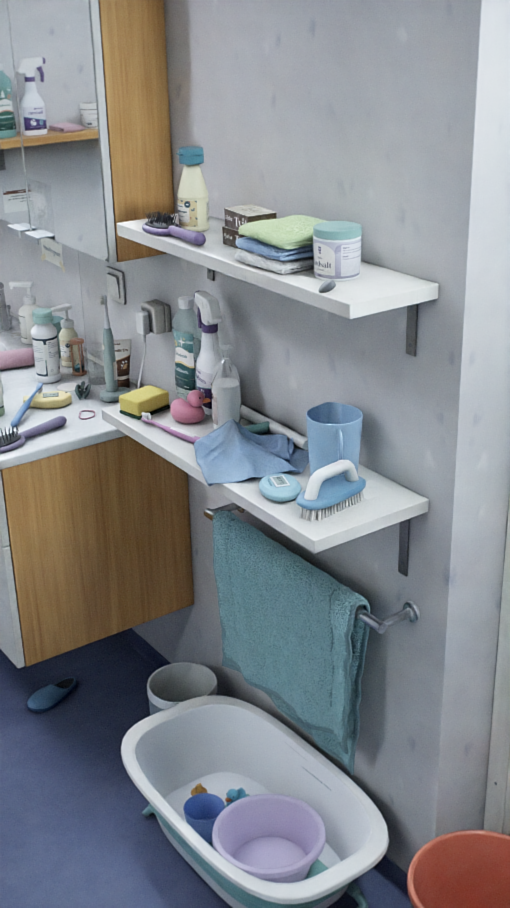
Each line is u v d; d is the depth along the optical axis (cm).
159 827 261.6
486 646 216.0
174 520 277.7
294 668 234.4
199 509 275.4
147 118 238.3
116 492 264.9
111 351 270.0
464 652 212.5
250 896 223.0
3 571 255.9
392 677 225.3
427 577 207.9
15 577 256.4
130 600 277.9
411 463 203.4
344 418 211.3
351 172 197.0
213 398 229.8
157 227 221.1
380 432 208.6
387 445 207.9
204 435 230.5
